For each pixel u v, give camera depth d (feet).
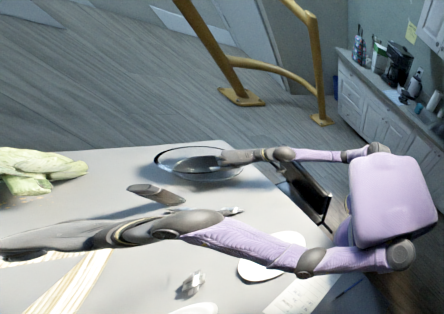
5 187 1.730
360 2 5.868
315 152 2.454
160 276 1.659
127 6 5.538
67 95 4.034
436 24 4.092
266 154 2.071
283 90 6.717
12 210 1.675
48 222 1.677
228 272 1.787
